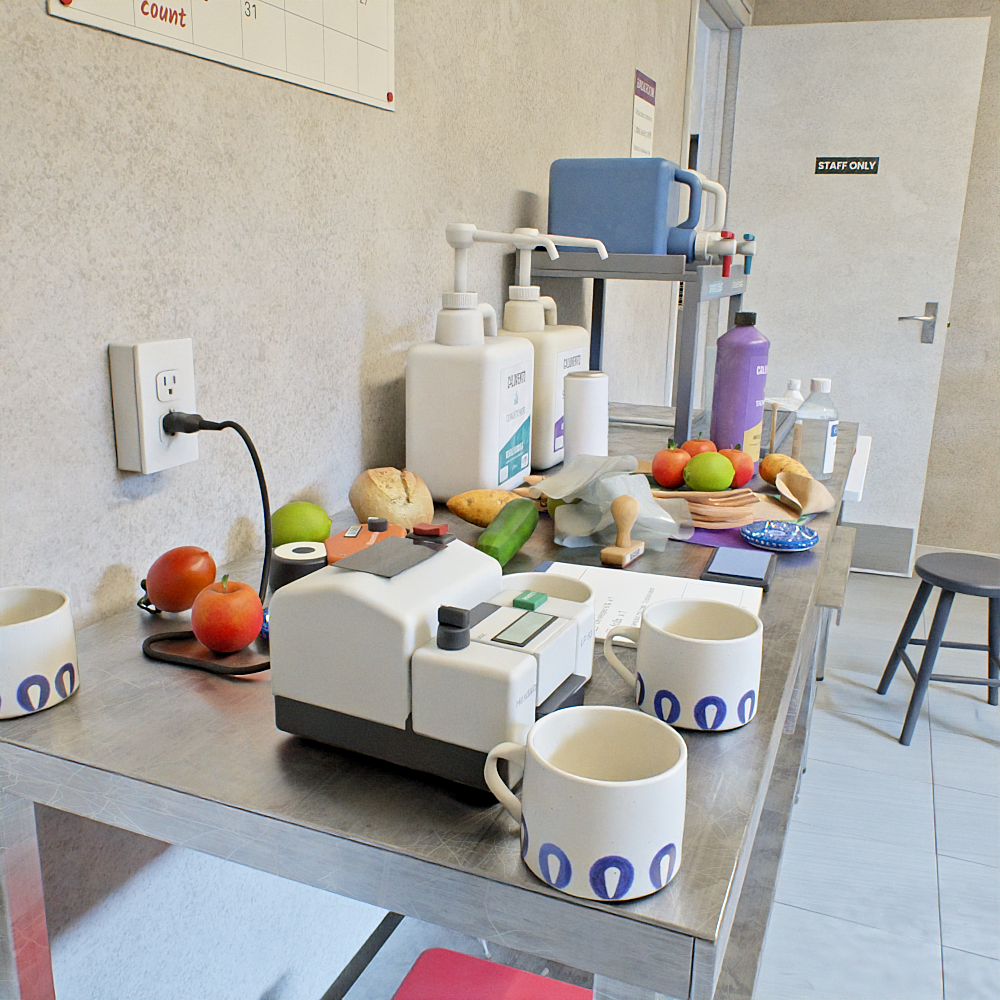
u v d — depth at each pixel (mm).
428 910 566
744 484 1430
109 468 895
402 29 1294
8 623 768
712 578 1017
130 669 788
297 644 653
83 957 940
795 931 1825
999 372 3732
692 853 566
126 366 870
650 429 1899
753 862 1701
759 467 1465
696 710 702
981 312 3709
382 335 1343
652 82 2489
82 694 743
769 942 1794
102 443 884
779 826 1810
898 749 2508
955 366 3786
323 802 608
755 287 3741
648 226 1652
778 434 1759
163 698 740
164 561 874
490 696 592
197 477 1013
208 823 619
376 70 1239
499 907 546
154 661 804
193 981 1112
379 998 1374
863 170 3532
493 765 589
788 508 1293
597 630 878
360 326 1285
